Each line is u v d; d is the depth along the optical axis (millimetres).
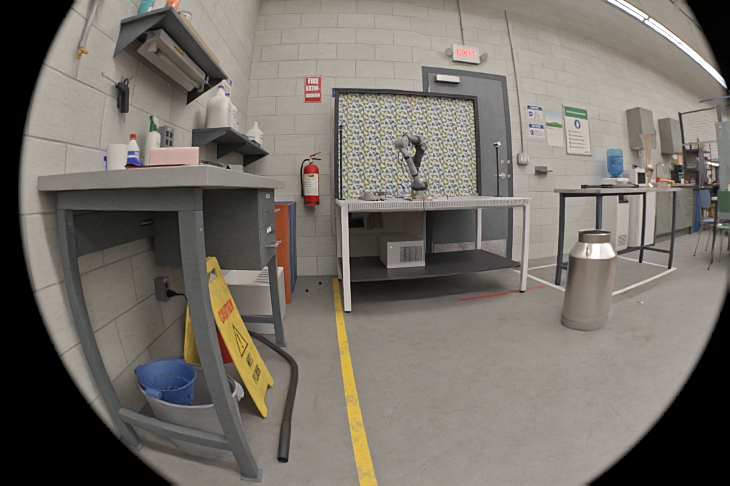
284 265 2360
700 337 930
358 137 3174
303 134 3251
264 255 1298
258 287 1779
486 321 1962
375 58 3358
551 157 3705
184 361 865
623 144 3956
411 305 2378
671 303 1523
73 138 639
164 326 1211
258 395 1012
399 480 667
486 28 3569
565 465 576
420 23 3436
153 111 1213
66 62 526
